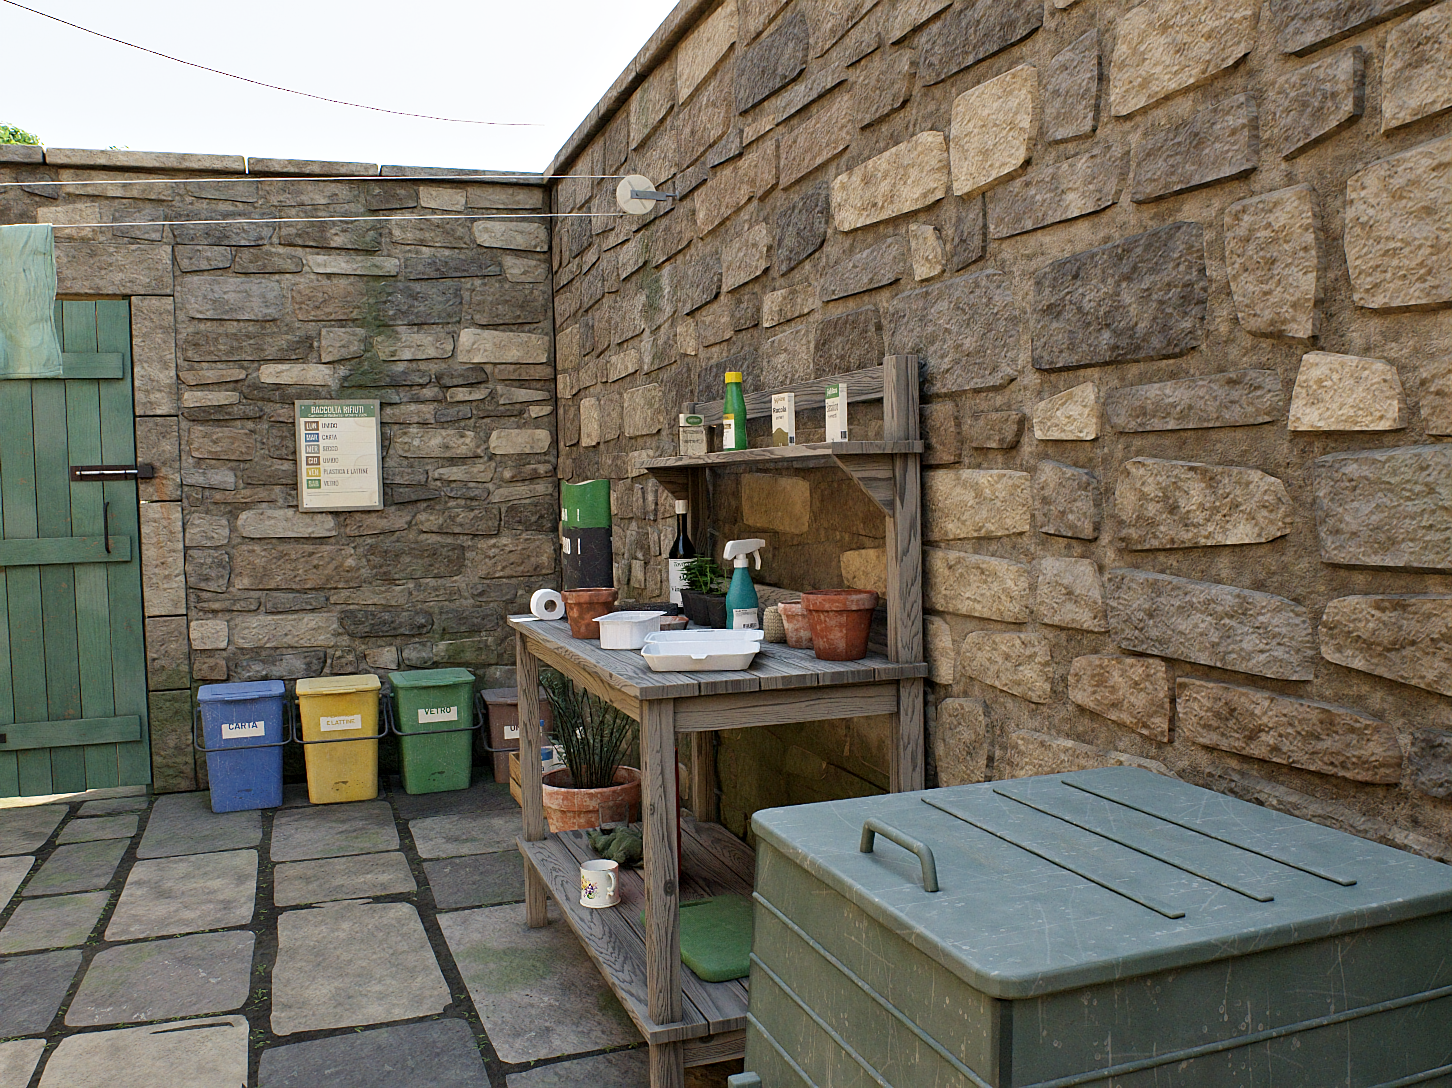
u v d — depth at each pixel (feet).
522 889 12.028
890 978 3.726
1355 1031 3.548
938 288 7.355
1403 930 3.615
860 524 8.507
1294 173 4.749
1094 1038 3.248
